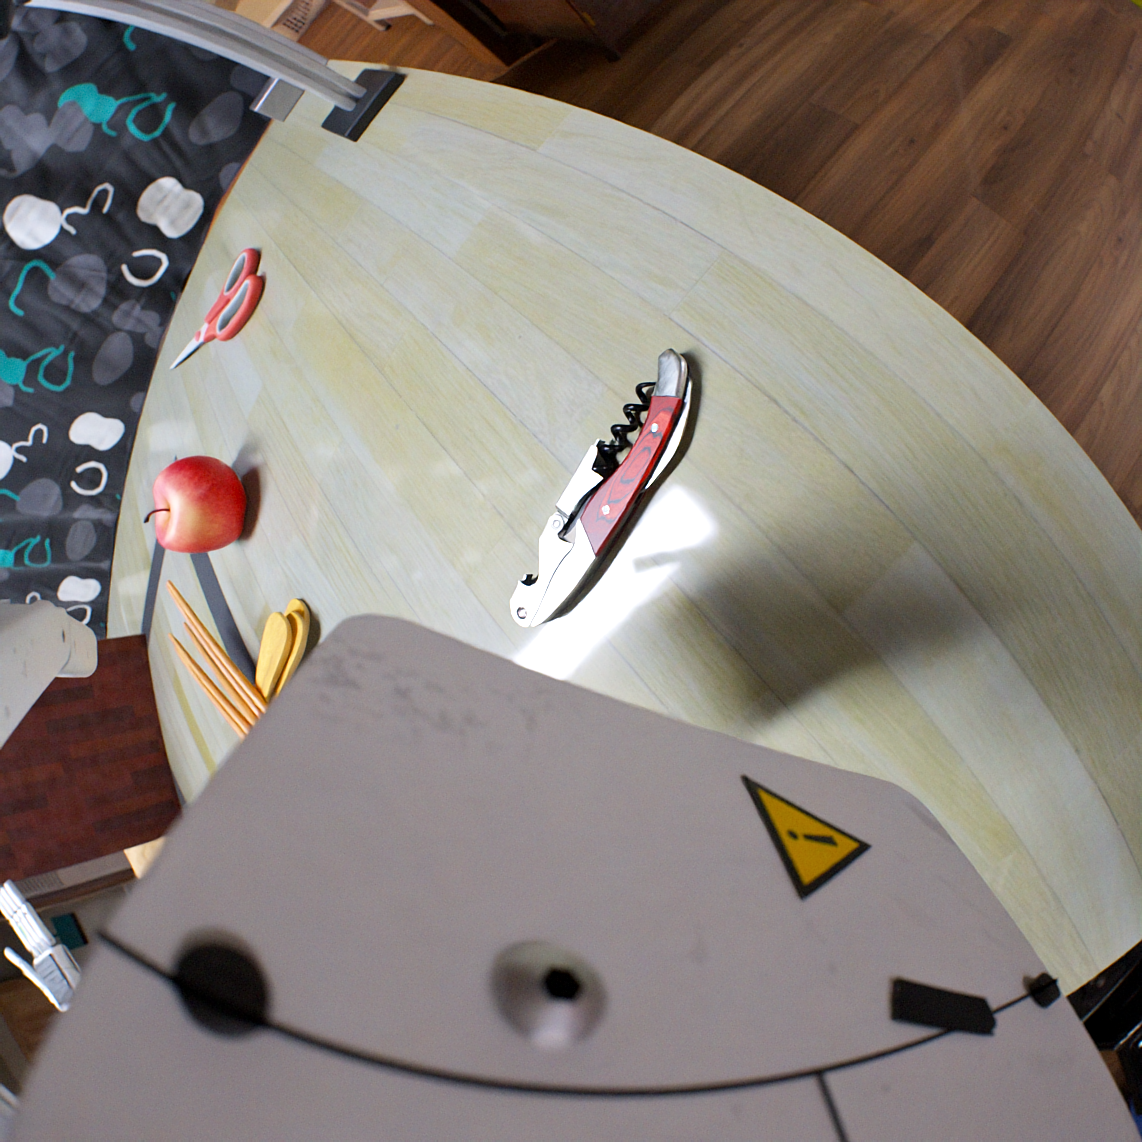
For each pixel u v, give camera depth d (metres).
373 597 0.257
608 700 0.053
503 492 0.213
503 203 0.207
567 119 0.187
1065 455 0.112
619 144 0.177
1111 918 0.089
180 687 0.436
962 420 0.129
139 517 0.490
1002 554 0.125
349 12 1.539
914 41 0.548
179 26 0.116
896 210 0.674
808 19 0.653
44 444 0.402
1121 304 0.471
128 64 0.177
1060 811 0.111
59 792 0.356
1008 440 0.122
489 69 1.084
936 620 0.137
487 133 0.210
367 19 1.247
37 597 0.502
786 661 0.162
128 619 0.549
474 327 0.217
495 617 0.218
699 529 0.175
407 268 0.237
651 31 0.841
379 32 1.374
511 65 1.046
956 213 0.617
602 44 0.822
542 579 0.194
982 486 0.128
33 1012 0.845
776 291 0.155
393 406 0.243
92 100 0.178
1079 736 0.110
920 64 0.562
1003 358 0.621
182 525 0.274
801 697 0.160
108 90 0.183
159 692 0.487
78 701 0.404
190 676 0.414
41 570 0.492
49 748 0.357
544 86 1.000
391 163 0.246
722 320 0.165
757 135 0.776
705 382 0.170
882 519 0.145
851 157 0.695
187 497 0.272
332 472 0.270
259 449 0.314
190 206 0.365
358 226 0.259
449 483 0.227
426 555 0.236
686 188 0.166
